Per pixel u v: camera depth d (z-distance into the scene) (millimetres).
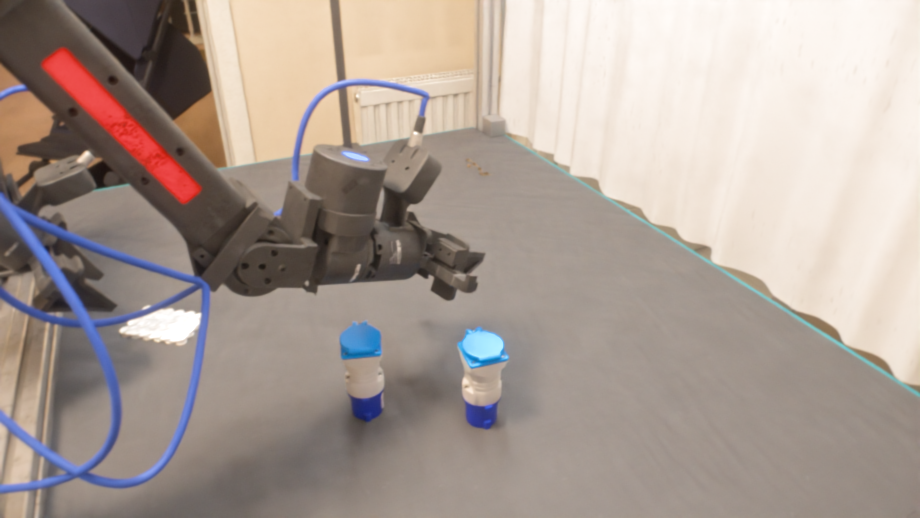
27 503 501
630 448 604
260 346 741
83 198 1098
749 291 838
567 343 744
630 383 684
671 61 902
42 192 609
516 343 745
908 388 672
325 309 806
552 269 888
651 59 942
